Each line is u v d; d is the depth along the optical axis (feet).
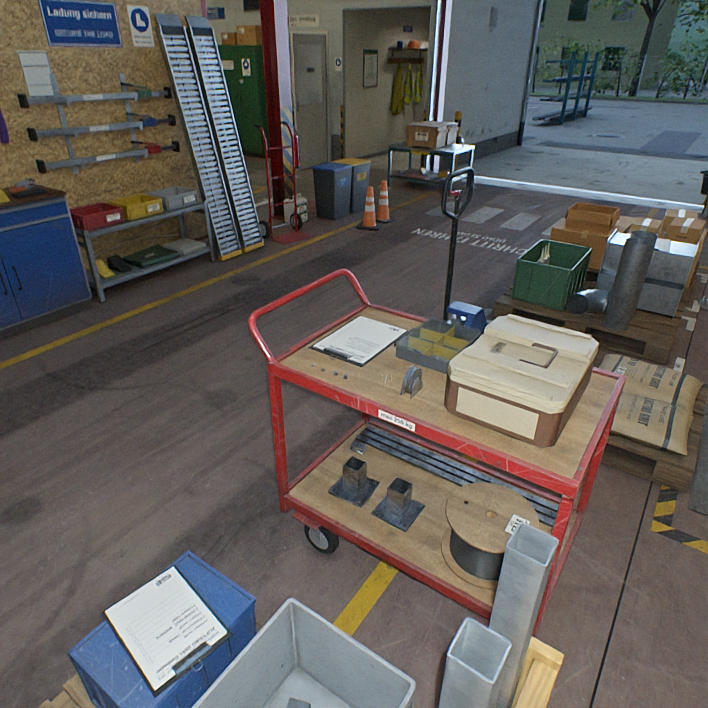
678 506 7.716
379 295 14.405
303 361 5.770
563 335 5.256
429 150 24.271
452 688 2.092
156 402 9.912
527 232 19.667
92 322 12.829
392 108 33.720
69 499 7.744
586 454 4.397
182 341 12.018
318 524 6.544
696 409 9.043
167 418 9.480
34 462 8.437
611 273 12.698
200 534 7.199
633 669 5.656
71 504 7.659
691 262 11.506
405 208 22.612
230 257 16.855
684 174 29.677
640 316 12.272
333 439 8.998
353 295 14.391
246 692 4.462
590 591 6.477
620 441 8.274
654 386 9.079
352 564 6.794
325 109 30.534
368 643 5.884
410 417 4.828
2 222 11.207
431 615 6.184
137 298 14.104
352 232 19.497
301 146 29.472
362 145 32.607
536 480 4.266
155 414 9.582
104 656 4.530
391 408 4.948
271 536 7.179
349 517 6.337
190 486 7.996
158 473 8.238
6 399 9.960
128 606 4.898
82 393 10.154
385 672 4.219
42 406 9.772
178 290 14.602
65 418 9.457
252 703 4.612
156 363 11.157
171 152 15.795
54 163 12.880
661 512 7.607
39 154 12.811
